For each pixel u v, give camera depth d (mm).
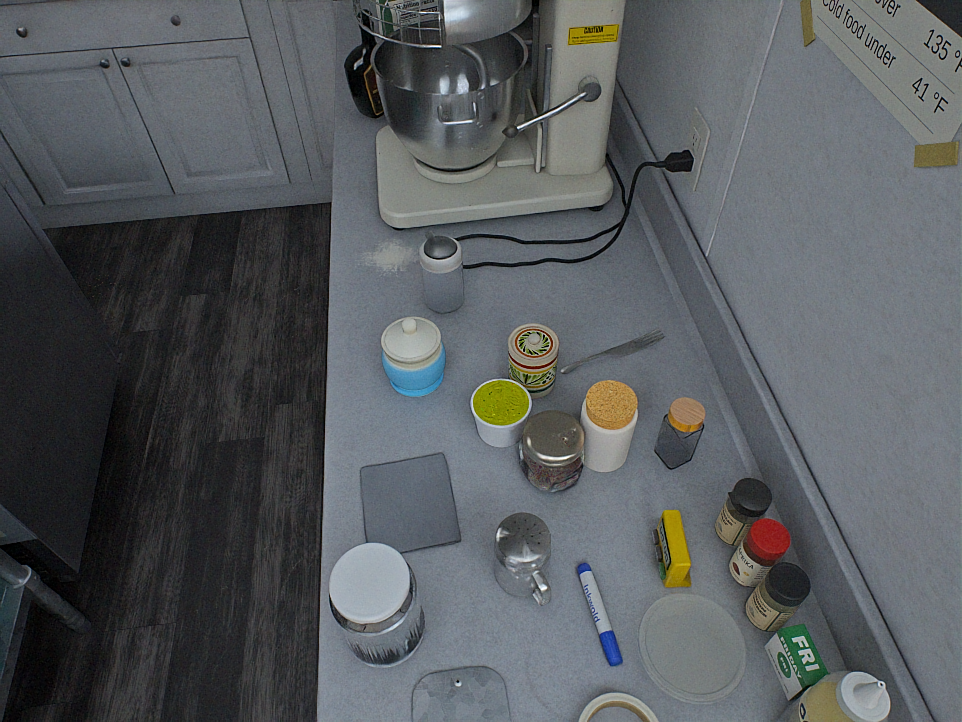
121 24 2260
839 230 765
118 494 2029
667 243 1251
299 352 2369
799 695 781
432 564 911
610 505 960
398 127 1261
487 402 999
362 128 1591
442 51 1379
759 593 804
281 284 2588
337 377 1119
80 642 1756
